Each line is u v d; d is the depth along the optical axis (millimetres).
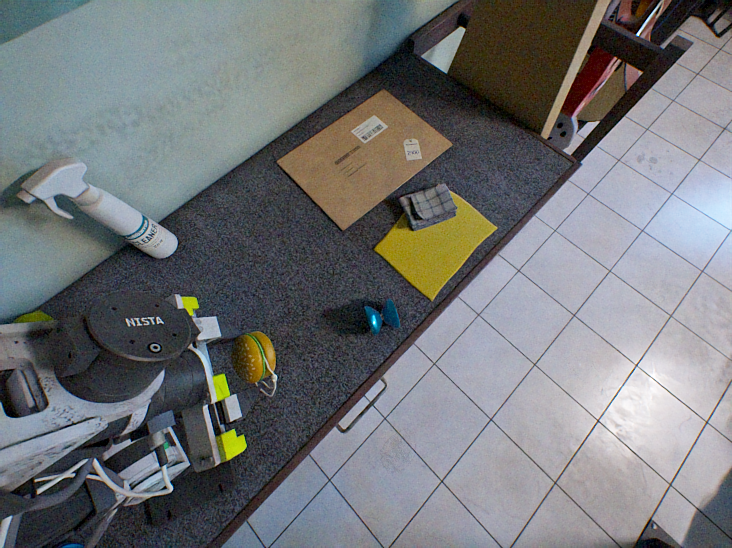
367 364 546
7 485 154
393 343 558
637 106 1796
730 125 1741
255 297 590
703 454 1190
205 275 606
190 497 472
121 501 342
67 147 454
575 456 1190
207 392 273
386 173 681
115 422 214
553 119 718
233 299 589
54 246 536
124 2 394
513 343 1338
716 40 1979
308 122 739
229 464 487
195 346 297
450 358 1318
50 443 154
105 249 609
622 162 1663
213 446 269
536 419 1235
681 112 1777
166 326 202
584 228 1527
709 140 1706
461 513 1130
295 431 510
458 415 1242
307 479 1170
